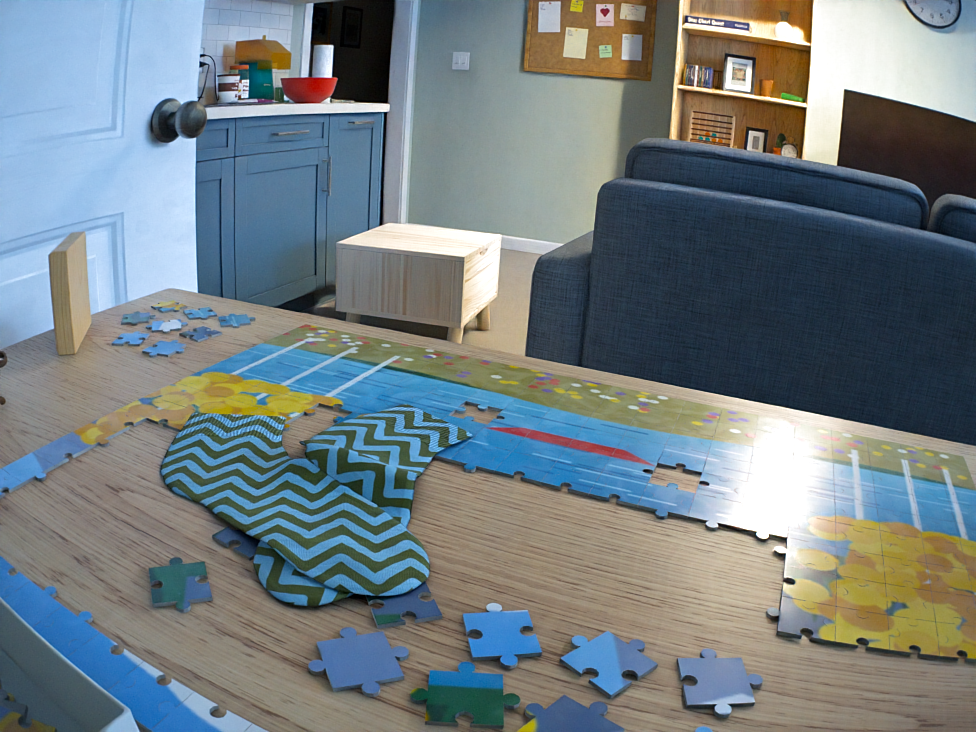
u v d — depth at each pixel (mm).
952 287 1298
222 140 2410
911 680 259
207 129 2314
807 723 243
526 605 314
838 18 3606
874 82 3649
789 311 1449
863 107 3503
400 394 520
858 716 243
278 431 445
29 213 744
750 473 439
